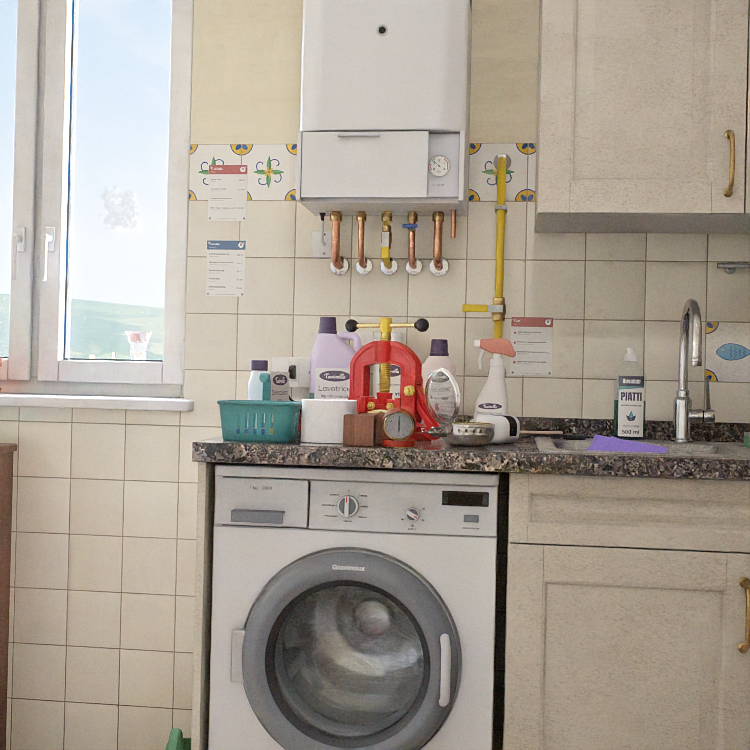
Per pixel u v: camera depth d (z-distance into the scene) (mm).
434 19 2529
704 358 2696
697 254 2700
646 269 2717
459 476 2214
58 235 3040
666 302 2709
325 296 2820
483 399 2513
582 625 2159
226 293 2853
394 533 2236
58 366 3041
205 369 2860
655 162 2395
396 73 2540
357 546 2243
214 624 2280
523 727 2170
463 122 2548
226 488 2282
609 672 2151
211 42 2868
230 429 2286
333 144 2559
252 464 2301
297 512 2258
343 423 2213
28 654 2914
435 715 2176
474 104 2777
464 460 2151
